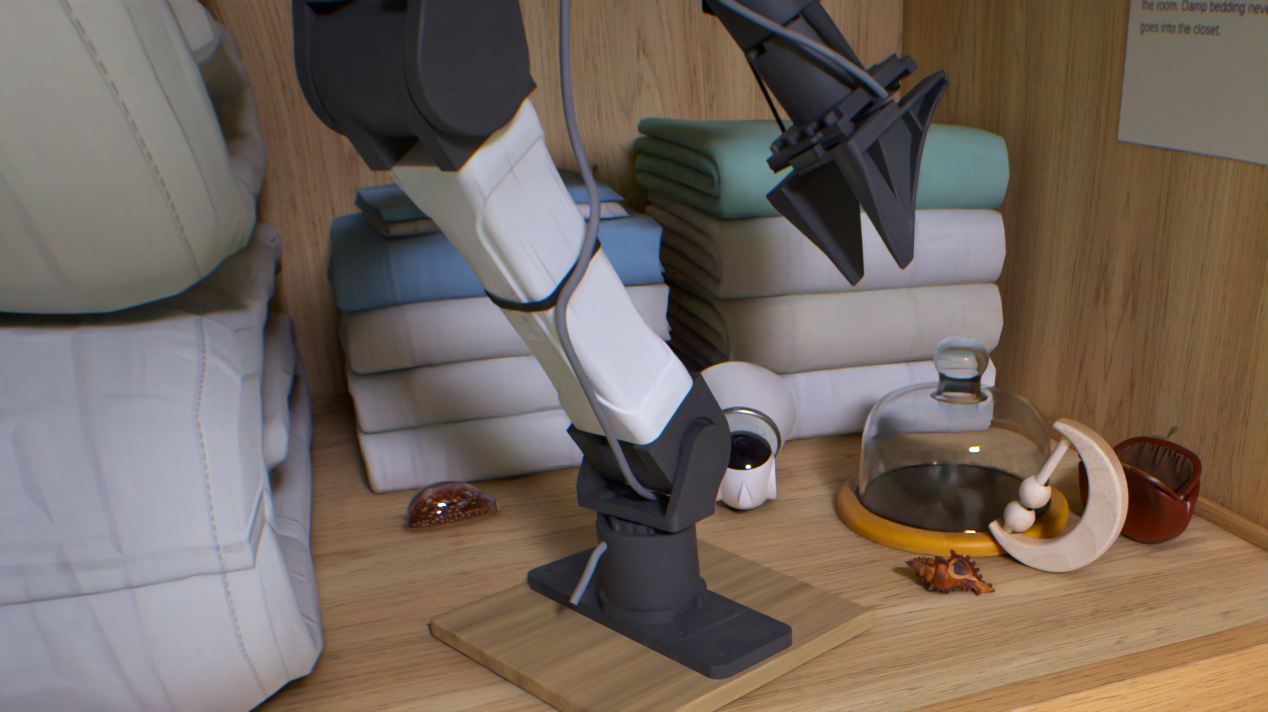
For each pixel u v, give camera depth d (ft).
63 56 1.281
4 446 1.459
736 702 2.126
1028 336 3.699
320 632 2.093
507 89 1.443
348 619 2.360
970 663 2.299
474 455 3.030
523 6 3.314
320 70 1.396
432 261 2.726
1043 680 2.242
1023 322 3.707
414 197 1.589
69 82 1.293
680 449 2.095
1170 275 3.007
